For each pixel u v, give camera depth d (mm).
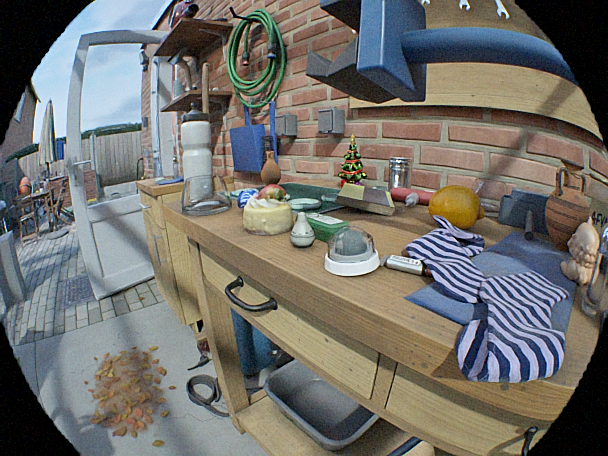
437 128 633
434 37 173
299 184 849
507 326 153
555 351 110
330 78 228
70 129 1336
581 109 293
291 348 422
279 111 1067
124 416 853
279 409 847
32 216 2953
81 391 903
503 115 493
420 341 187
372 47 188
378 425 777
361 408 854
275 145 1100
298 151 1039
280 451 694
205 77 1035
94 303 1705
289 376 927
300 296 286
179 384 1117
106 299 1776
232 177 1433
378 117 758
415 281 261
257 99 1157
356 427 775
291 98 1000
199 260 645
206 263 611
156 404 975
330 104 874
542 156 447
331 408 863
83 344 1250
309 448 706
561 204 278
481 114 536
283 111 1050
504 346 129
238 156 1269
